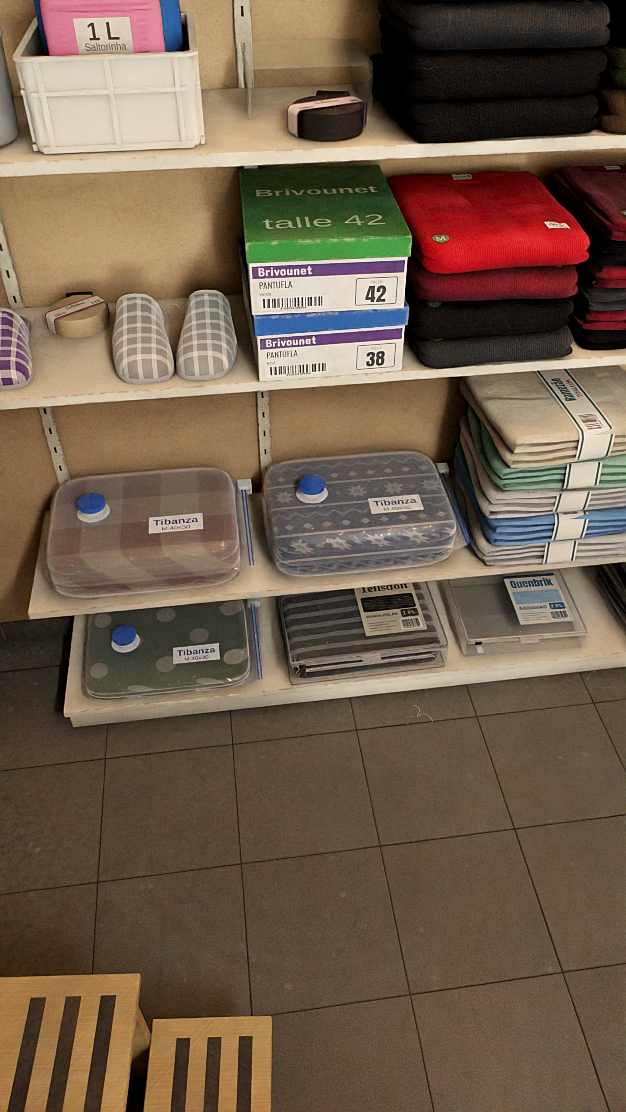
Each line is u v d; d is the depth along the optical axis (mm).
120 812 1815
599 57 1091
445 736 1959
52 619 2149
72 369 1390
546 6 1044
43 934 1622
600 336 1409
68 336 1465
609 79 1151
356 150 1130
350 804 1828
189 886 1692
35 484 1853
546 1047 1475
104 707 1901
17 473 1826
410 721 1990
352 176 1404
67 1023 1142
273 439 1855
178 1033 1313
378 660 1893
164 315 1523
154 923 1637
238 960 1585
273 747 1937
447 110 1106
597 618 2101
